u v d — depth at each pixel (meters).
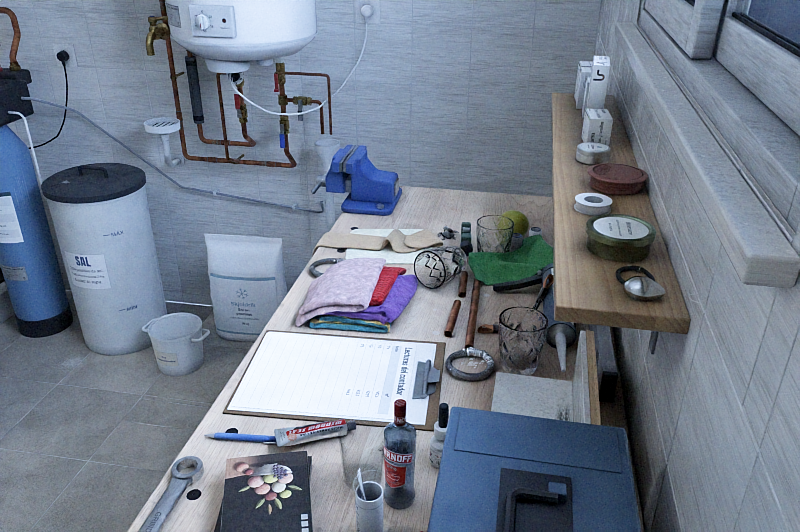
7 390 2.477
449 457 0.737
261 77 2.487
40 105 2.707
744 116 0.653
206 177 2.716
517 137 2.412
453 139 2.459
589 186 1.071
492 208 1.735
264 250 2.603
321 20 2.355
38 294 2.700
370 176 1.706
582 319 0.753
